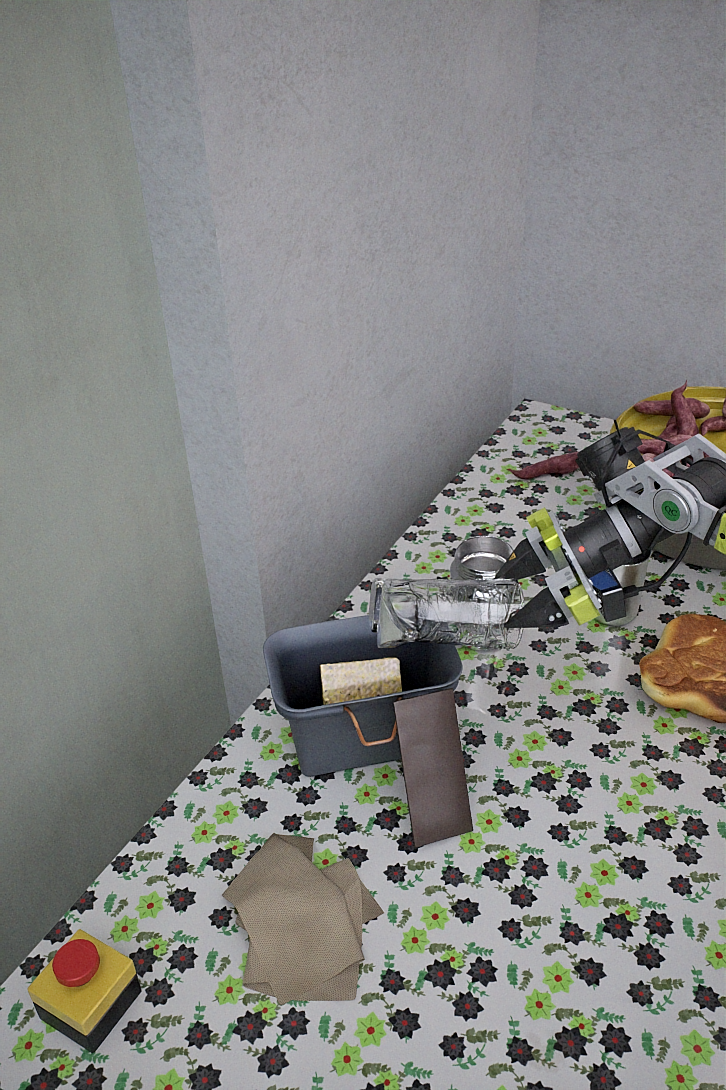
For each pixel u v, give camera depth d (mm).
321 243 1284
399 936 1006
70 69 999
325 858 1080
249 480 1307
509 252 1804
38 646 1209
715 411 1534
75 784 1354
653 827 1099
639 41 1559
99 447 1194
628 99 1612
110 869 1079
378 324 1474
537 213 1796
